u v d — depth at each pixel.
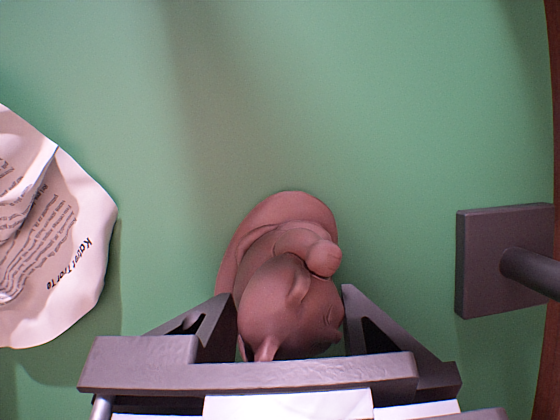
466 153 0.198
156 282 0.190
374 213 0.197
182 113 0.182
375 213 0.197
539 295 0.200
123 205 0.184
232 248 0.179
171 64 0.179
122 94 0.178
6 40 0.168
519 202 0.205
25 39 0.170
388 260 0.201
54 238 0.180
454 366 0.109
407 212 0.199
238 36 0.180
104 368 0.094
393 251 0.200
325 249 0.127
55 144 0.162
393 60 0.189
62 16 0.170
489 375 0.217
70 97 0.176
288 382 0.087
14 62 0.170
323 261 0.126
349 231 0.197
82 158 0.180
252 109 0.185
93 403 0.096
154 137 0.182
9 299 0.171
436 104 0.193
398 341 0.120
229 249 0.180
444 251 0.203
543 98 0.199
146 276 0.189
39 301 0.183
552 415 0.350
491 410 0.075
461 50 0.191
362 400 0.084
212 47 0.180
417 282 0.204
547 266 0.162
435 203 0.200
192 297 0.193
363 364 0.089
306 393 0.087
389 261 0.201
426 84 0.192
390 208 0.197
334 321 0.129
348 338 0.125
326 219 0.180
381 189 0.196
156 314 0.192
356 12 0.184
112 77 0.177
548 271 0.159
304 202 0.177
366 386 0.086
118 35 0.174
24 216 0.164
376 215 0.197
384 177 0.195
